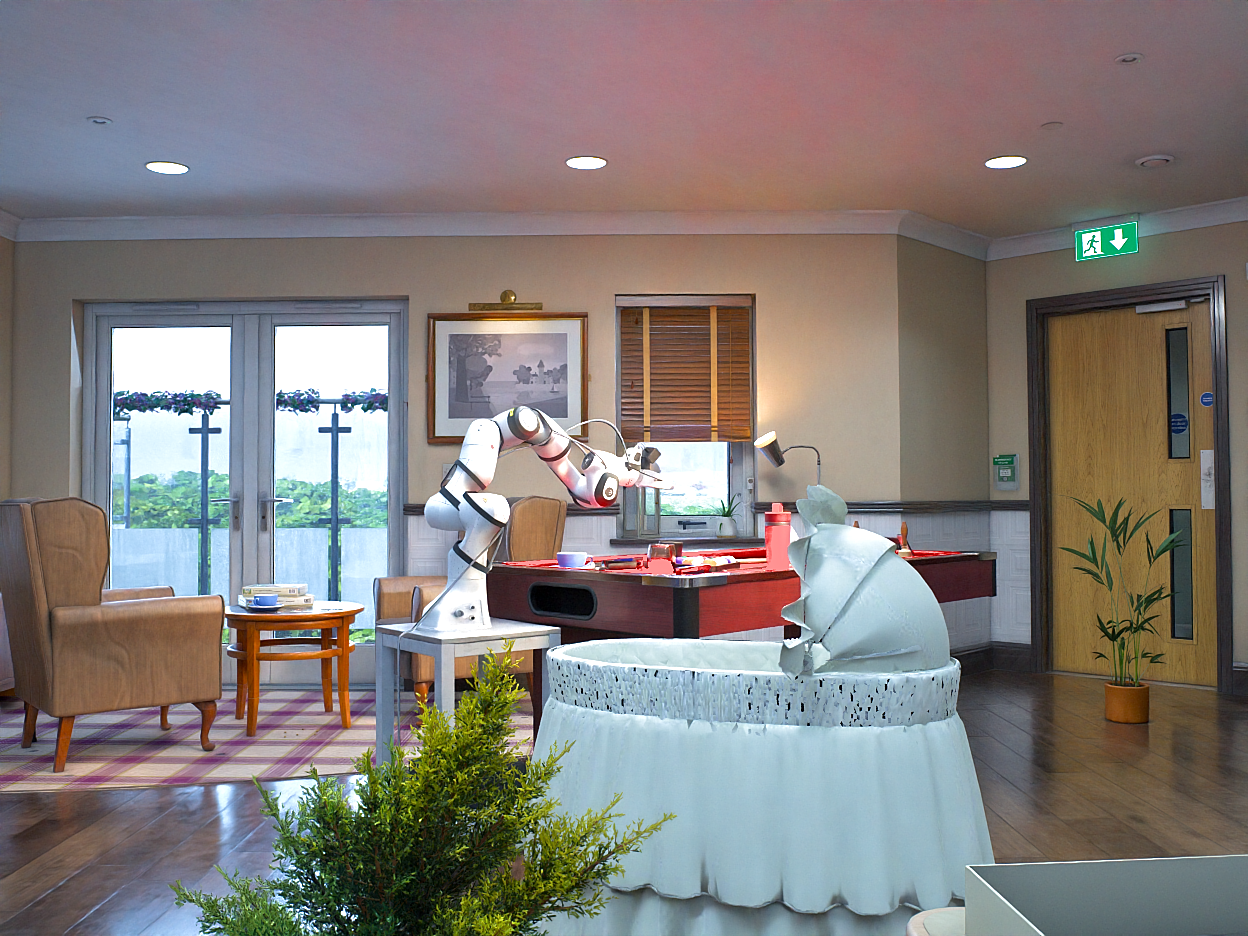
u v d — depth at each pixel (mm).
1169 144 4699
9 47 3610
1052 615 6391
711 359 5938
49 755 4350
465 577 3199
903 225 5936
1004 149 4786
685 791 1969
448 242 5929
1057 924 677
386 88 4046
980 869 675
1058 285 6304
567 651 2310
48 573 4055
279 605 4913
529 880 1405
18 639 4302
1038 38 3607
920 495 6023
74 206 5618
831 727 1935
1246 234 5602
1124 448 6128
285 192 5417
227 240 5934
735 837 1921
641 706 2046
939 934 696
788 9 3399
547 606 3493
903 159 4936
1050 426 6431
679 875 1942
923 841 1885
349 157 4869
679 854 1949
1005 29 3538
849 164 5013
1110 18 3446
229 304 6054
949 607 6215
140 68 3817
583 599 3459
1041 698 5543
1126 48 3680
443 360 5901
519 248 5927
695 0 3336
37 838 3295
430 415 5872
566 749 1406
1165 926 680
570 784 2091
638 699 2048
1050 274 6338
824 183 5320
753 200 5627
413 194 5479
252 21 3453
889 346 5904
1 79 3888
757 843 1909
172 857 3134
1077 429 6318
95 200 5512
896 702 1932
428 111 4295
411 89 4059
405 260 5927
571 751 2114
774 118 4397
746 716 1969
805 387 5899
